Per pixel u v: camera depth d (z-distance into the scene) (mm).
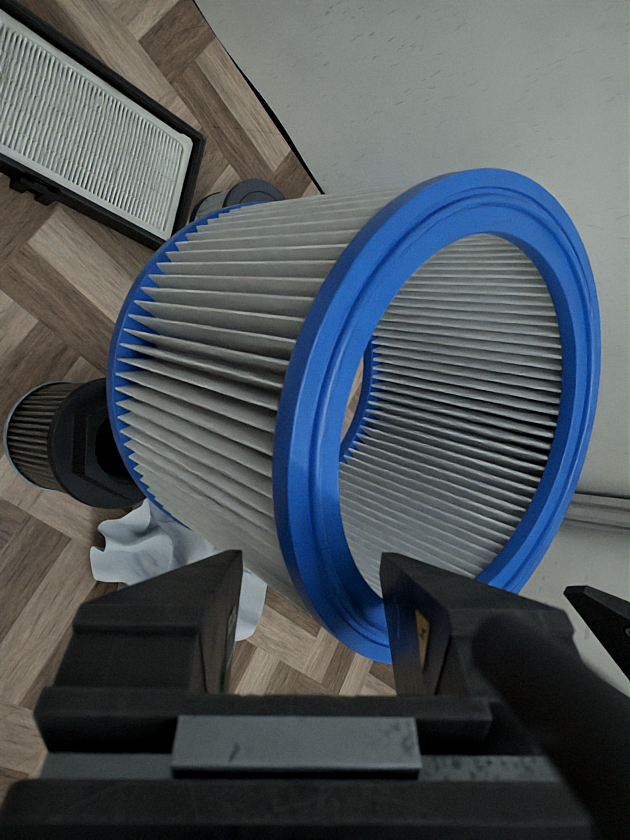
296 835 87
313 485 166
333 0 457
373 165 574
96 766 95
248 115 557
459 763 97
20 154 392
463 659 112
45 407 377
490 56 444
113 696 99
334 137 569
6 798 87
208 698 100
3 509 414
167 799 86
